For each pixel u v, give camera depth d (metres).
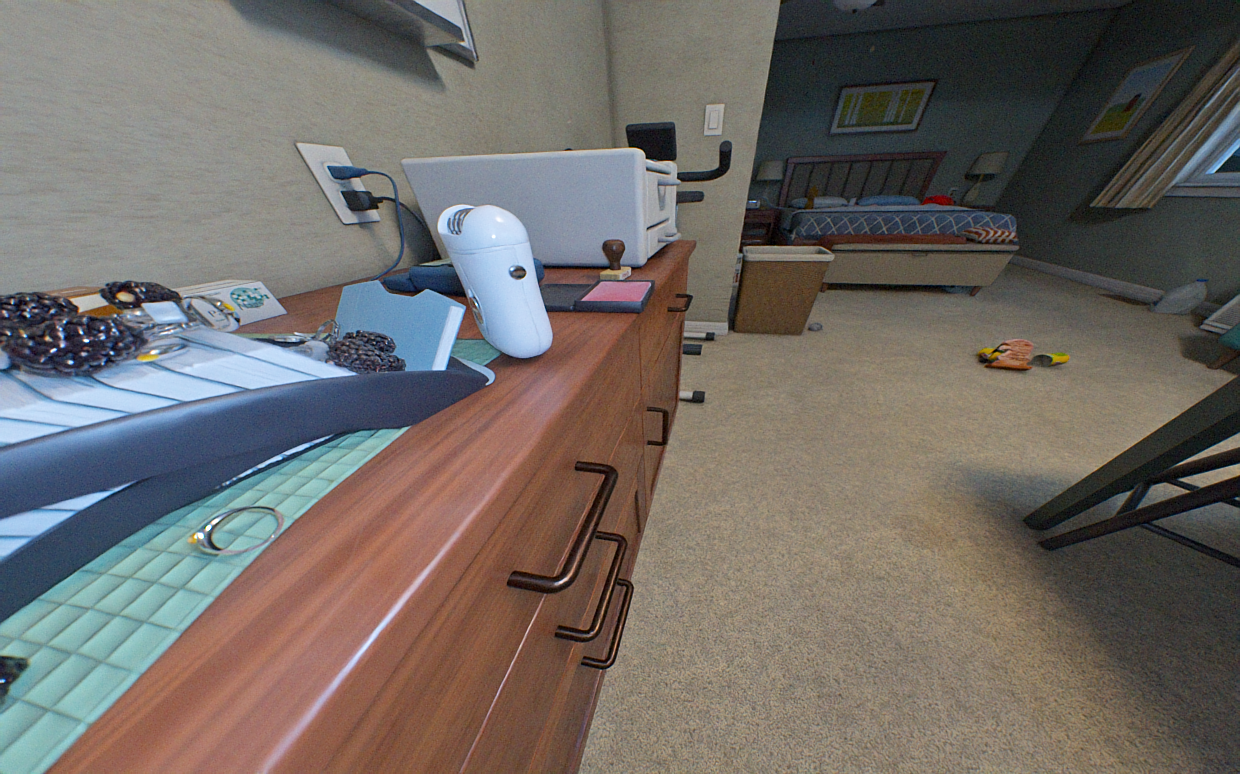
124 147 0.327
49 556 0.107
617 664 0.654
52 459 0.100
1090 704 0.590
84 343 0.105
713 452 1.174
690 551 0.855
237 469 0.138
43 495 0.100
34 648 0.100
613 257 0.481
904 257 2.581
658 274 0.532
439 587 0.125
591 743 0.561
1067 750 0.543
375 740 0.125
